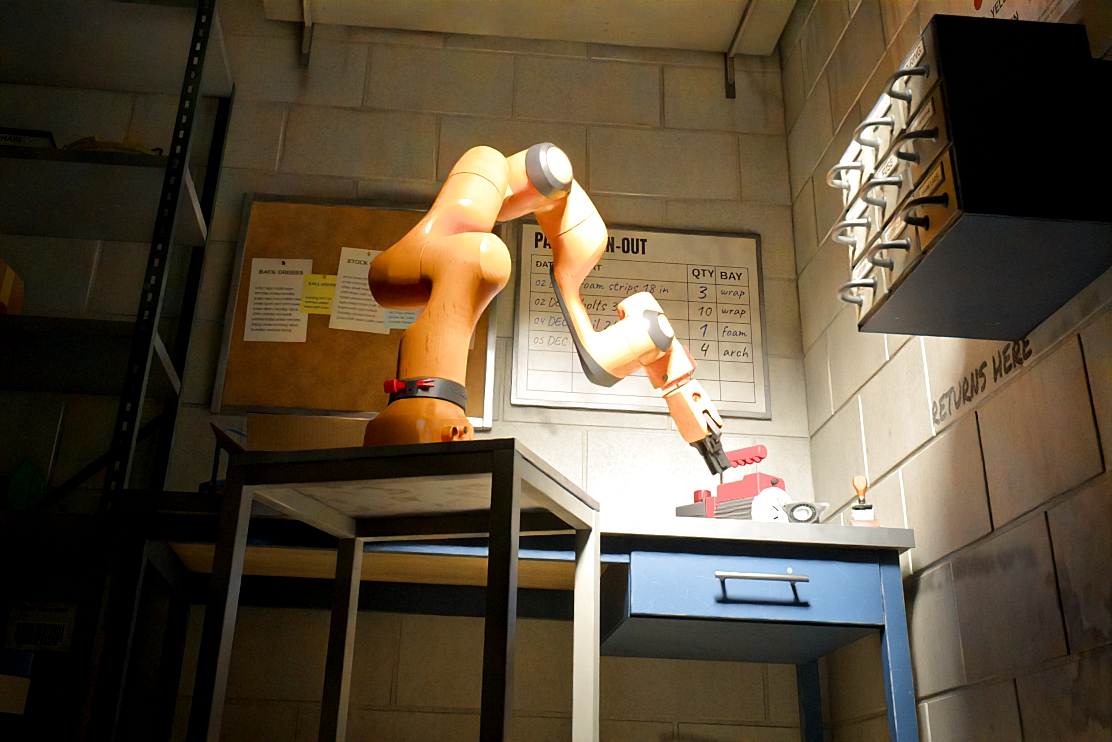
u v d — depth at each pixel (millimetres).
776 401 3276
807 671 2891
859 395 2891
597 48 3769
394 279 2199
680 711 2894
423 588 2919
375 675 2878
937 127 1811
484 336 3282
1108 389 1827
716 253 3460
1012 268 1860
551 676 2908
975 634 2200
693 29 3683
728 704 2910
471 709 2863
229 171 3470
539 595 2933
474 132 3593
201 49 3122
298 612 2930
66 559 2811
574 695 1977
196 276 3301
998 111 1792
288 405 3151
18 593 2723
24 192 3092
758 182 3590
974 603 2213
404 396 2048
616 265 3418
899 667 2357
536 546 2414
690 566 2414
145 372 2718
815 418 3198
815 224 3323
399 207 3434
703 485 3153
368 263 3353
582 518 2051
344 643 2127
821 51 3381
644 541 2430
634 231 3472
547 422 3200
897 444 2629
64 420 3105
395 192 3480
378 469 1863
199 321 3257
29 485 2762
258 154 3502
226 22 3705
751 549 2439
